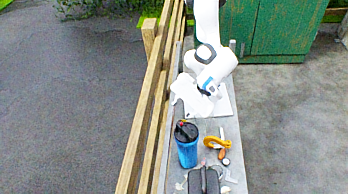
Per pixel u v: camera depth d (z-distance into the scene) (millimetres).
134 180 802
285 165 1981
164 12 1566
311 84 2638
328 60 2912
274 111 2404
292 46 2685
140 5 4244
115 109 2594
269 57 2854
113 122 2463
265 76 2790
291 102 2472
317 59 2942
